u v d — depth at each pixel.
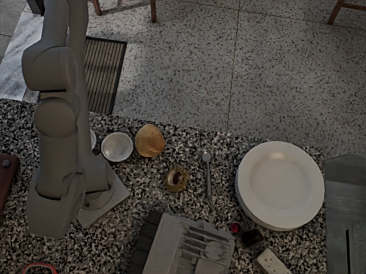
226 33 2.258
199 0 2.352
